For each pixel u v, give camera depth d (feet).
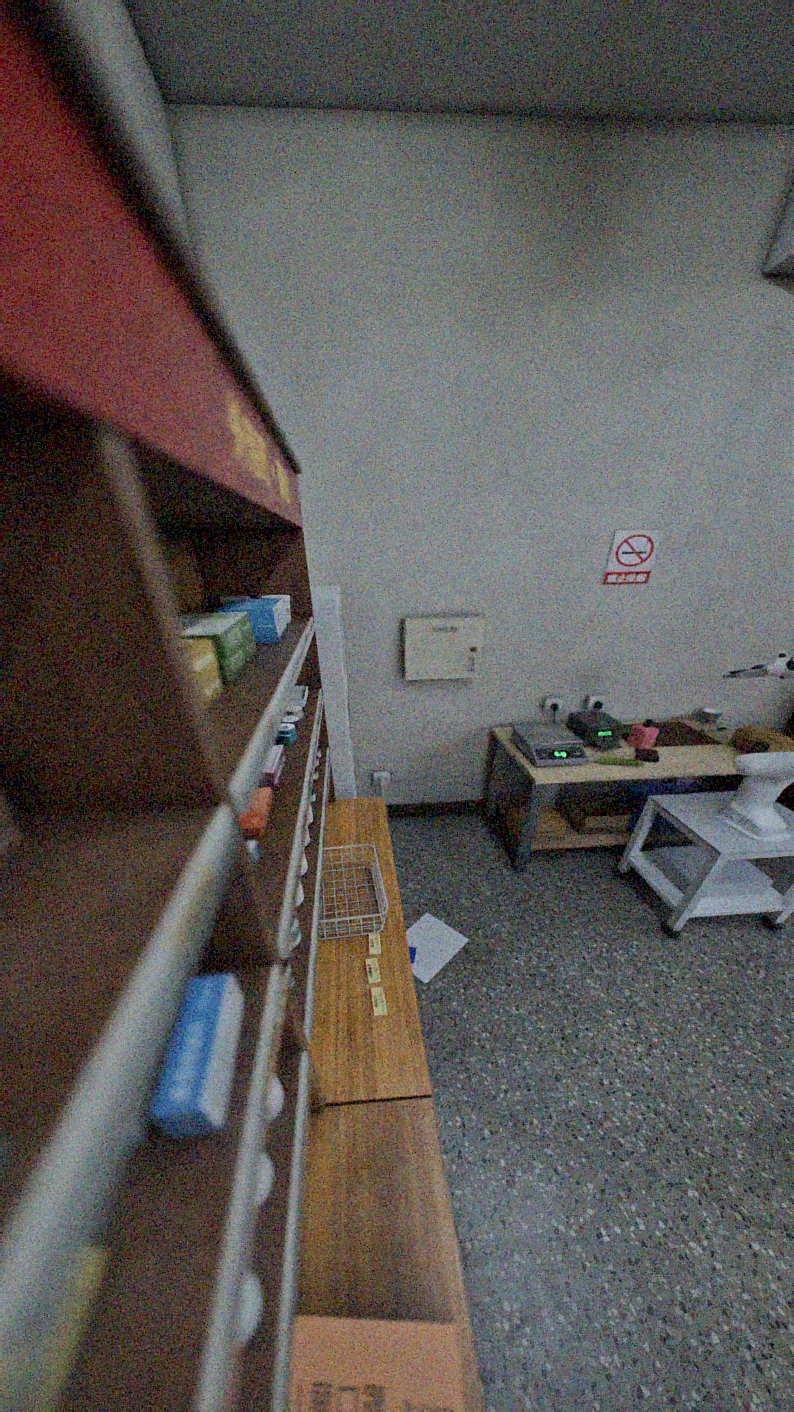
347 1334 1.472
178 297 0.877
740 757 4.908
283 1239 1.288
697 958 5.481
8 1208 0.375
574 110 3.669
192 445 0.897
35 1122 0.432
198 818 0.921
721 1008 4.887
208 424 1.022
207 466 0.990
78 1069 0.475
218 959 1.335
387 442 4.973
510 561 5.829
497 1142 3.823
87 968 0.592
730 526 5.762
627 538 5.743
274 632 2.648
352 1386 1.380
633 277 4.326
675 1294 3.031
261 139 3.684
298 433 4.869
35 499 0.615
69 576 0.677
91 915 0.679
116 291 0.617
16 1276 0.346
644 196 4.019
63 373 0.481
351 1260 1.766
